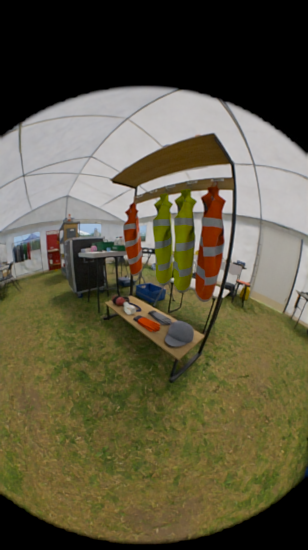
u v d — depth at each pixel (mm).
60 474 181
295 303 1562
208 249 570
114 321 1386
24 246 2832
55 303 1712
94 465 291
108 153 1222
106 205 4072
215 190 425
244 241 2292
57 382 677
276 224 1400
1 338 874
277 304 2076
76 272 1650
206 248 575
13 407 391
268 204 1135
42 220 3121
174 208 3242
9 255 2774
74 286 1717
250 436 354
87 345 1036
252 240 2112
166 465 321
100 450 367
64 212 3546
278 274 1868
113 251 1318
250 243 2187
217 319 1566
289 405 398
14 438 227
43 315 1390
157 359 947
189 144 226
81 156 1130
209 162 340
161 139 746
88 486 174
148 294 1856
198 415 564
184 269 762
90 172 1920
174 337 826
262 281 2275
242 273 2651
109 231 5290
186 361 951
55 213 3322
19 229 2606
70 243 1398
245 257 2438
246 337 1213
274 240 1646
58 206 3229
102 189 2848
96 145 903
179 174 1657
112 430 484
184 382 781
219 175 1222
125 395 686
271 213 1292
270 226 1566
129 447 409
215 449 357
